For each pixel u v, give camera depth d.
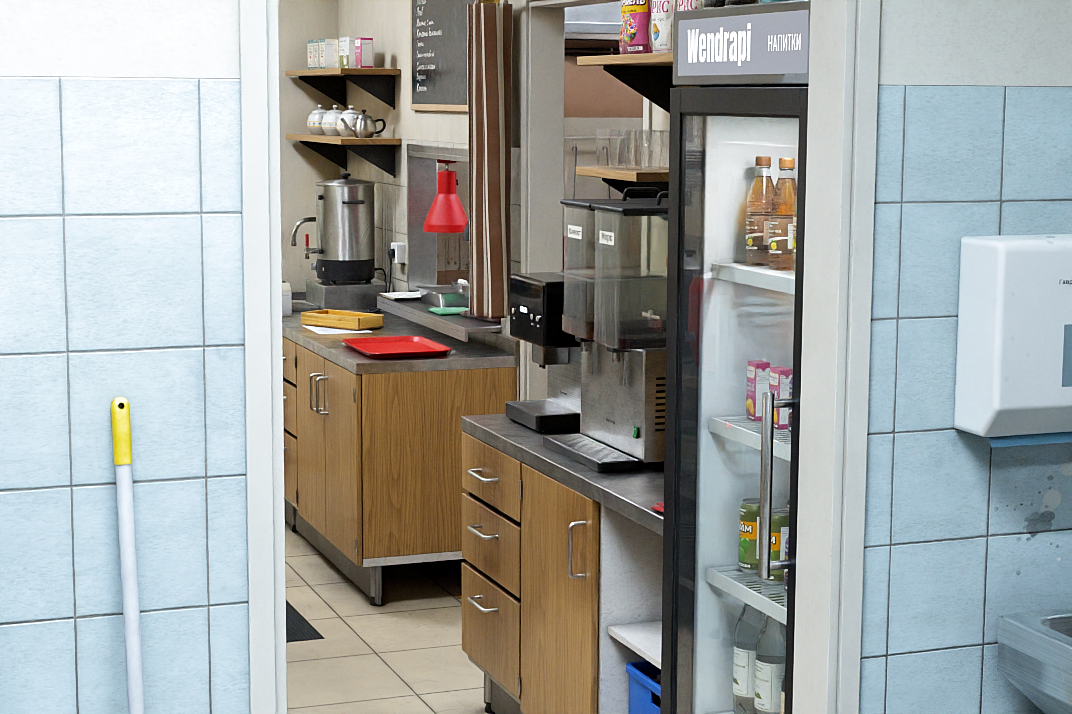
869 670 3.319
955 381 3.304
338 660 5.970
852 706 3.302
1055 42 3.286
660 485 4.435
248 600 2.891
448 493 6.623
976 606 3.382
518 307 5.242
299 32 8.728
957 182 3.253
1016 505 3.384
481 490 5.239
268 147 2.817
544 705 4.838
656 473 4.576
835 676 3.293
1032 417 3.232
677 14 3.802
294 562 7.220
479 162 6.517
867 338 3.216
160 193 2.771
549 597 4.770
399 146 7.939
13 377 2.730
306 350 7.108
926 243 3.246
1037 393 3.212
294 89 8.754
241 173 2.805
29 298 2.724
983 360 3.211
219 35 2.771
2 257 2.703
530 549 4.886
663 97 5.336
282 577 2.912
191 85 2.766
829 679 3.290
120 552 2.766
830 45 3.184
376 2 8.173
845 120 3.157
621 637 4.431
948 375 3.297
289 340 7.367
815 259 3.264
